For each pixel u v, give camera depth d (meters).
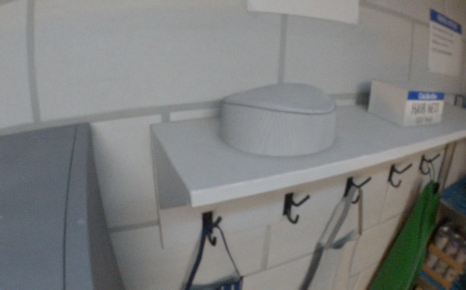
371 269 1.060
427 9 0.704
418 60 0.750
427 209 0.861
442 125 0.569
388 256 0.990
